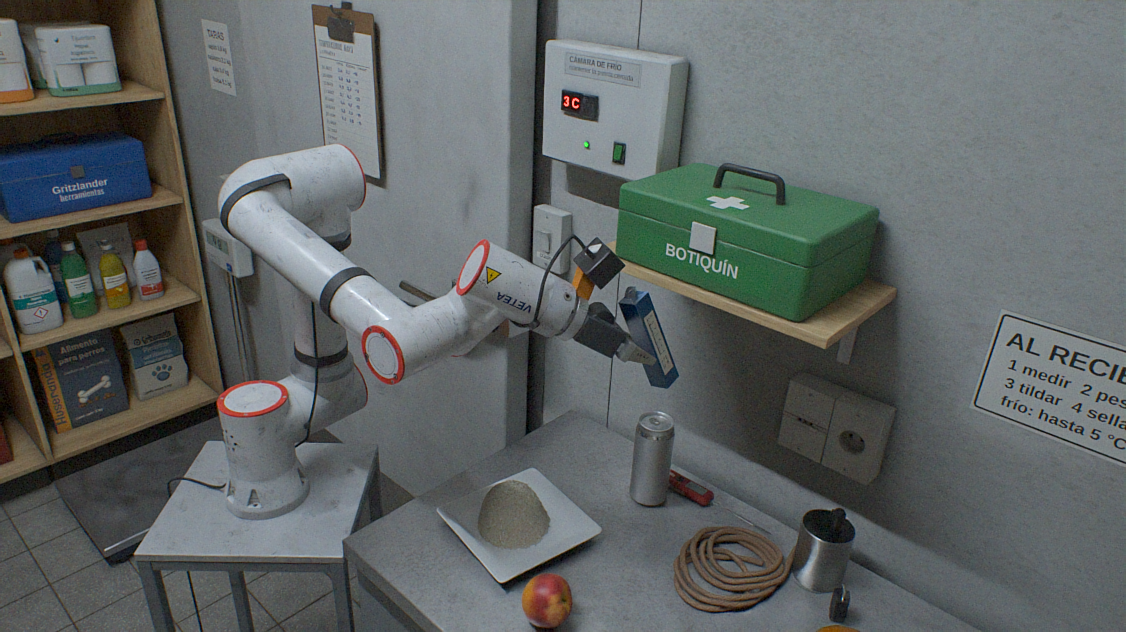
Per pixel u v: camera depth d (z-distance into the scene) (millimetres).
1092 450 953
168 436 2777
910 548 1171
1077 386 944
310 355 1370
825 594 1159
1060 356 947
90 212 2432
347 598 1340
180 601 2218
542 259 1501
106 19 2600
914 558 1171
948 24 924
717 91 1164
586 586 1154
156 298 2729
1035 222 923
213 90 2332
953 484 1093
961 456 1073
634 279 1392
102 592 2234
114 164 2465
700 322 1318
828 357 1170
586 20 1292
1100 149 857
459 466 1837
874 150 1029
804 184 1112
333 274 1019
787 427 1209
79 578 2278
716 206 999
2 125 2532
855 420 1123
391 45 1534
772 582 1151
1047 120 883
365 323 980
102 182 2455
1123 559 967
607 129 1255
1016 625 1091
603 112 1250
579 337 1013
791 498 1297
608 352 1032
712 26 1137
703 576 1173
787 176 1127
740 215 971
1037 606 1062
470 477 1374
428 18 1435
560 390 1629
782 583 1176
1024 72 885
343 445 1575
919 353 1070
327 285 1011
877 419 1098
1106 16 818
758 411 1290
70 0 2557
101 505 2436
